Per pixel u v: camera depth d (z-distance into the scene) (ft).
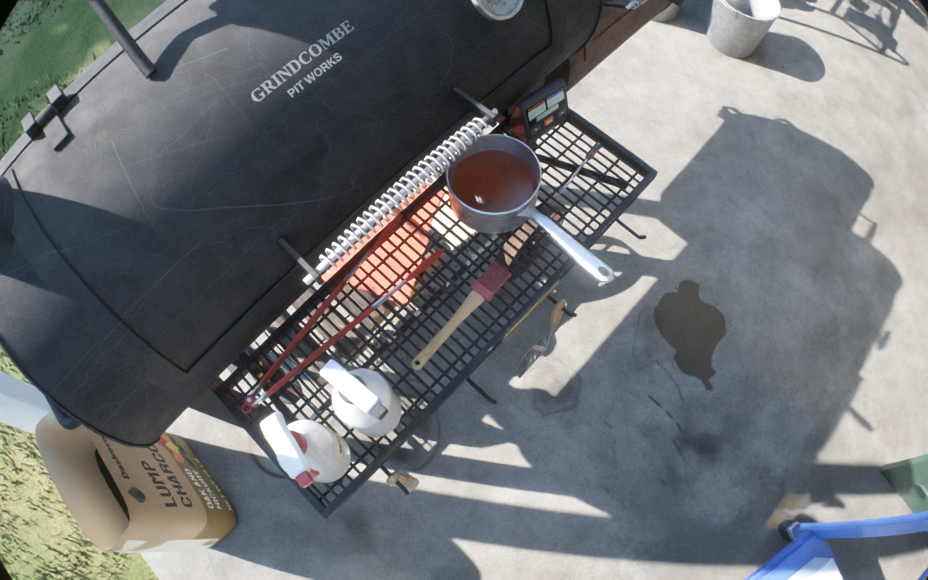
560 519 4.985
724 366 5.410
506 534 4.958
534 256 5.856
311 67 2.191
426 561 4.895
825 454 5.030
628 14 3.812
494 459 5.202
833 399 5.221
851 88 6.652
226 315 2.376
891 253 5.763
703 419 5.240
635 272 5.793
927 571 1.962
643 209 6.043
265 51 2.117
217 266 2.219
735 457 5.092
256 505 5.104
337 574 4.867
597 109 6.526
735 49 6.638
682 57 6.808
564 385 5.419
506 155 3.139
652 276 5.771
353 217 2.620
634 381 5.403
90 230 1.910
